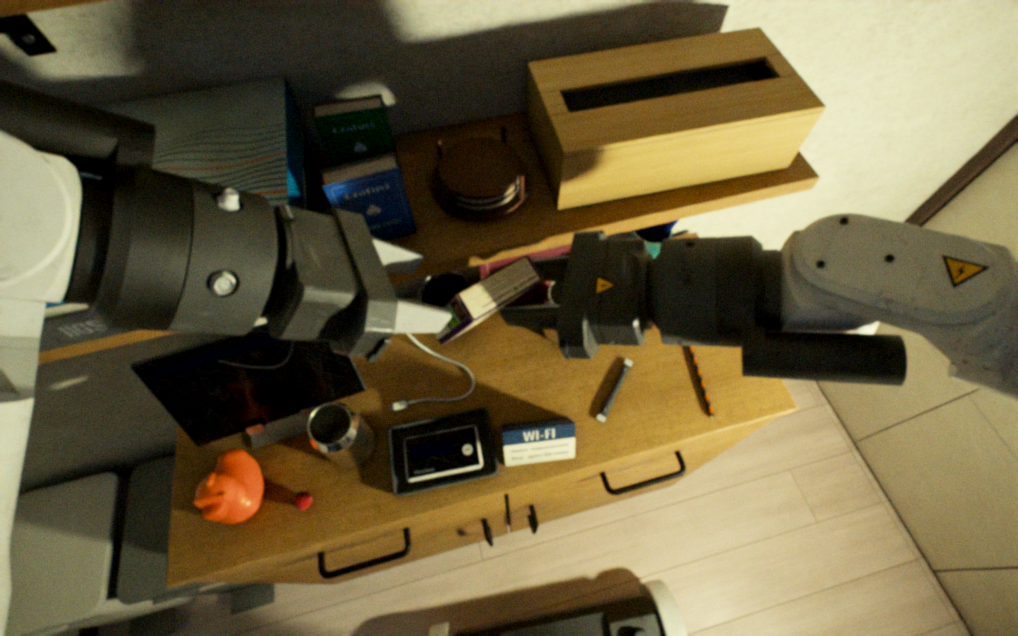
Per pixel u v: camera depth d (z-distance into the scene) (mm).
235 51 459
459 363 791
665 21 548
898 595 1305
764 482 1452
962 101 816
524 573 1344
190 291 255
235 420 697
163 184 254
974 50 719
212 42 447
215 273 262
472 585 1332
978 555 1185
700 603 1303
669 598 1156
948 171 1005
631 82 503
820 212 1012
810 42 627
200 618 1304
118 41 427
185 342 824
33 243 197
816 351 335
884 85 733
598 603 1193
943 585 1301
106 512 1076
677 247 384
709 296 360
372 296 316
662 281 374
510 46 526
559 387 774
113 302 240
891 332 1279
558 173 481
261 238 276
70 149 242
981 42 709
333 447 629
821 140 807
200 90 471
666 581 1329
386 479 708
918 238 307
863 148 857
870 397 1395
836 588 1315
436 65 522
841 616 1283
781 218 991
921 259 301
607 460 717
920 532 1334
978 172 991
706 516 1408
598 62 512
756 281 349
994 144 935
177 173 417
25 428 232
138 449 1124
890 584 1317
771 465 1476
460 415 744
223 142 435
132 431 1043
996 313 279
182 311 260
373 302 316
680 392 767
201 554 664
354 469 716
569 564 1353
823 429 1527
